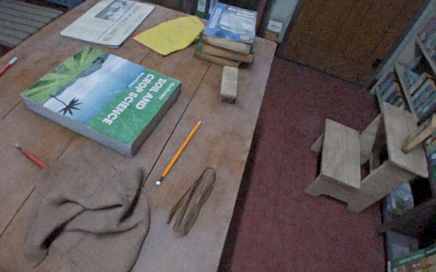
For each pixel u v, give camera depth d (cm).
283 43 208.4
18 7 196.7
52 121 49.2
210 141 54.0
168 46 71.7
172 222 41.8
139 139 47.8
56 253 34.9
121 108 49.9
